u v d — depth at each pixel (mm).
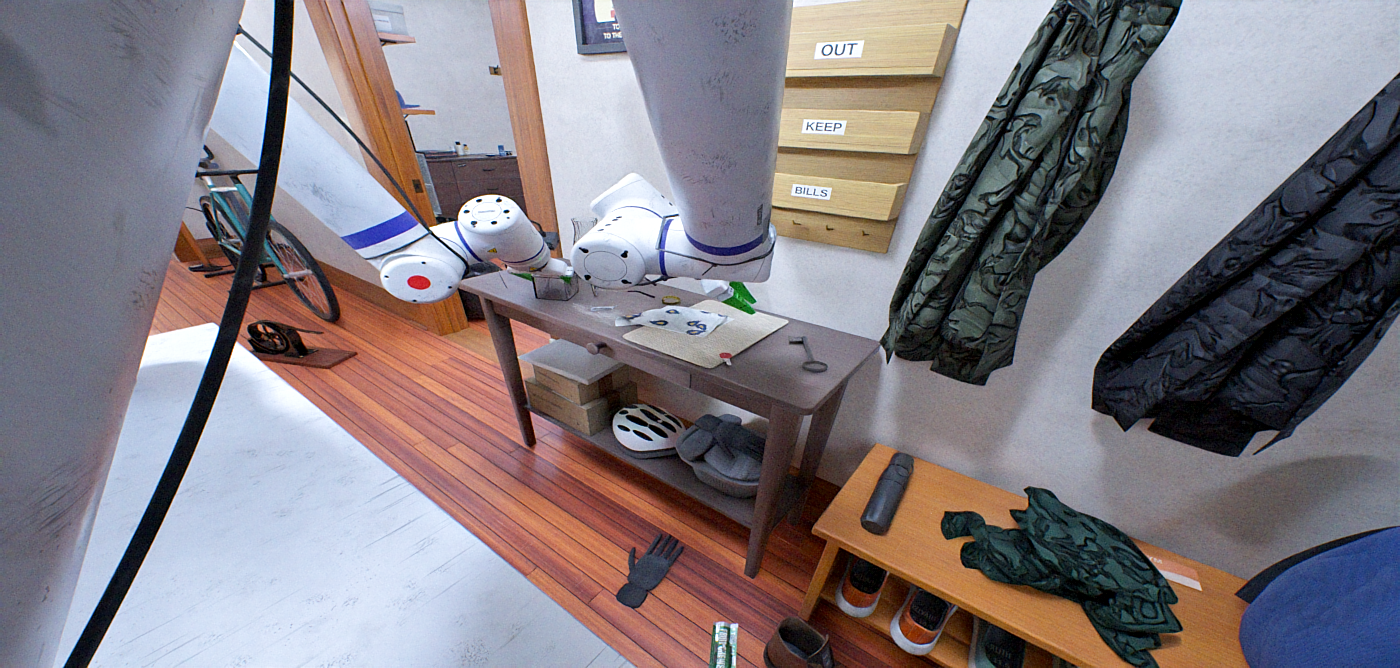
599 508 1391
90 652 155
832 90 808
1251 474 743
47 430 101
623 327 1002
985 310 690
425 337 2390
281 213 2989
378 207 636
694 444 1141
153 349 827
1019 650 891
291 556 458
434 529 492
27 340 94
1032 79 611
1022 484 976
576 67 1107
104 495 521
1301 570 633
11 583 100
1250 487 752
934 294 712
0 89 85
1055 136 574
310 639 387
